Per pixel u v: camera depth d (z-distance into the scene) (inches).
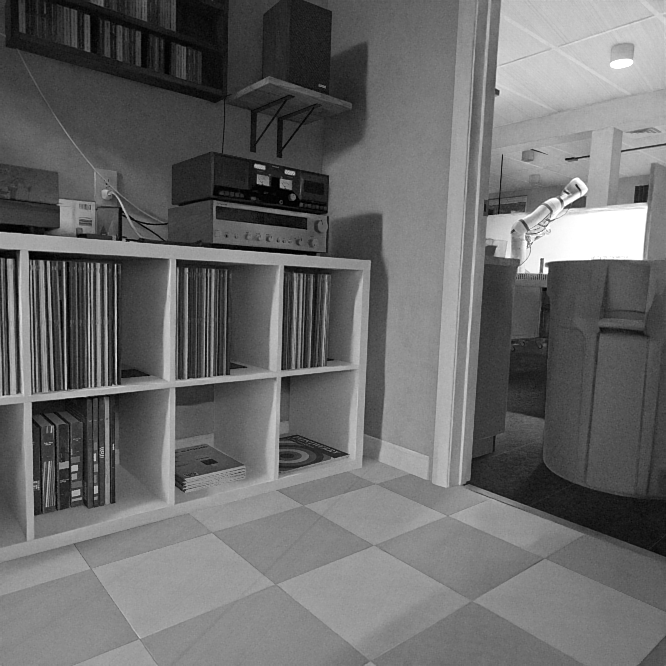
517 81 160.40
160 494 60.79
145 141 70.06
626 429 69.11
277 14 72.03
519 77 157.34
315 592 45.98
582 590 47.80
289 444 81.07
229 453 76.58
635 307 66.72
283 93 71.63
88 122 65.46
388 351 78.79
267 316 67.64
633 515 64.40
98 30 62.20
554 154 244.27
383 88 77.58
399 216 76.12
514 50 139.62
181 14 71.17
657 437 68.19
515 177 297.42
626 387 68.61
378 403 80.81
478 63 66.22
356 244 83.23
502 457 84.79
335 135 86.08
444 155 69.69
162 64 67.28
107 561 49.79
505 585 48.15
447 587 47.51
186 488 62.89
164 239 73.01
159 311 59.04
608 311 69.05
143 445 64.32
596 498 69.30
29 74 61.02
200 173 61.01
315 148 87.63
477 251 69.25
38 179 62.65
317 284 70.48
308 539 55.46
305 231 67.68
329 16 73.06
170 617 41.91
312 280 69.88
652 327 66.24
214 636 39.85
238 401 74.06
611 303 68.20
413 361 75.12
